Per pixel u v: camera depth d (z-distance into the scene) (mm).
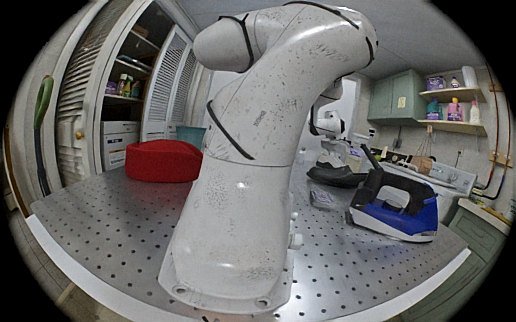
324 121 658
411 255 156
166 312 65
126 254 115
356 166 1039
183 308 76
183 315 68
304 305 98
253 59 136
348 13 58
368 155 284
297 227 260
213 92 950
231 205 130
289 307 96
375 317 61
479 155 315
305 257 180
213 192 139
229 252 103
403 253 167
